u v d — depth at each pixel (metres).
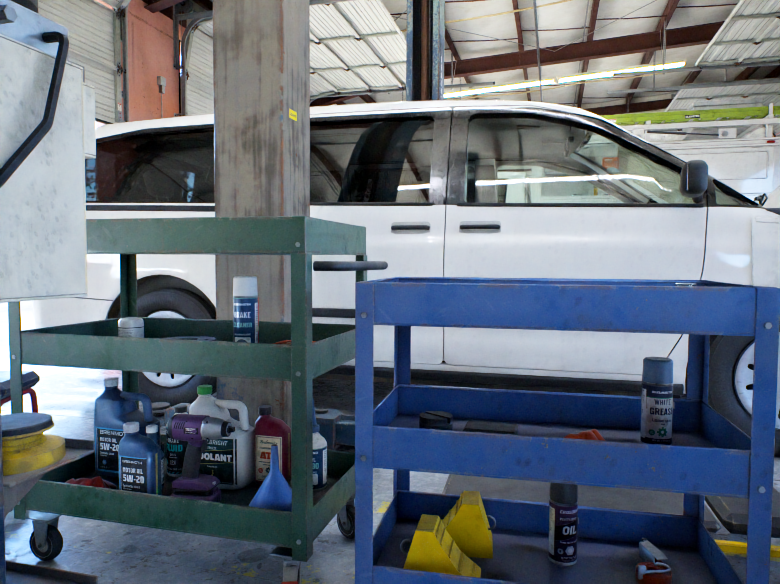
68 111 0.974
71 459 0.930
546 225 2.744
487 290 1.133
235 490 1.742
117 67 6.481
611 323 1.088
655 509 1.677
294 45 2.352
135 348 1.492
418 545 1.273
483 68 10.881
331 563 1.646
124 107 6.643
